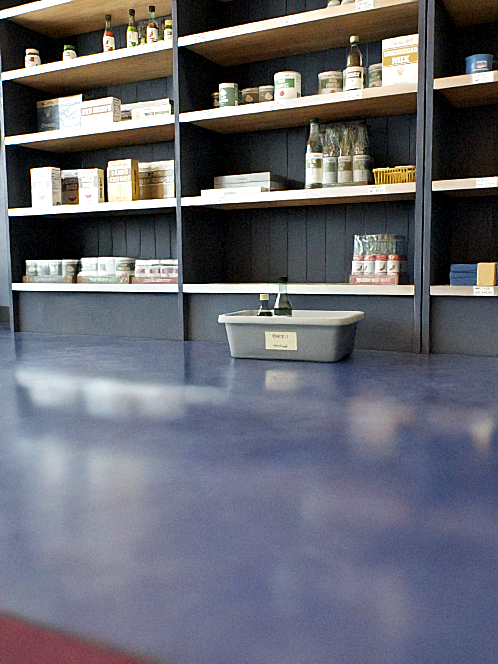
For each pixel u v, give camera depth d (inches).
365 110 101.28
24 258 130.10
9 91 125.19
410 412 56.07
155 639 22.35
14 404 60.97
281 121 108.45
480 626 22.95
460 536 30.53
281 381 71.61
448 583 26.06
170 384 70.46
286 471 40.39
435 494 36.11
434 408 57.53
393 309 94.71
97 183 118.20
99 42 129.83
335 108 99.79
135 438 48.49
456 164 101.30
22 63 127.73
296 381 71.52
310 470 40.54
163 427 51.71
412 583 26.09
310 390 66.32
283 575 26.87
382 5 90.12
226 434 49.38
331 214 111.32
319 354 85.01
